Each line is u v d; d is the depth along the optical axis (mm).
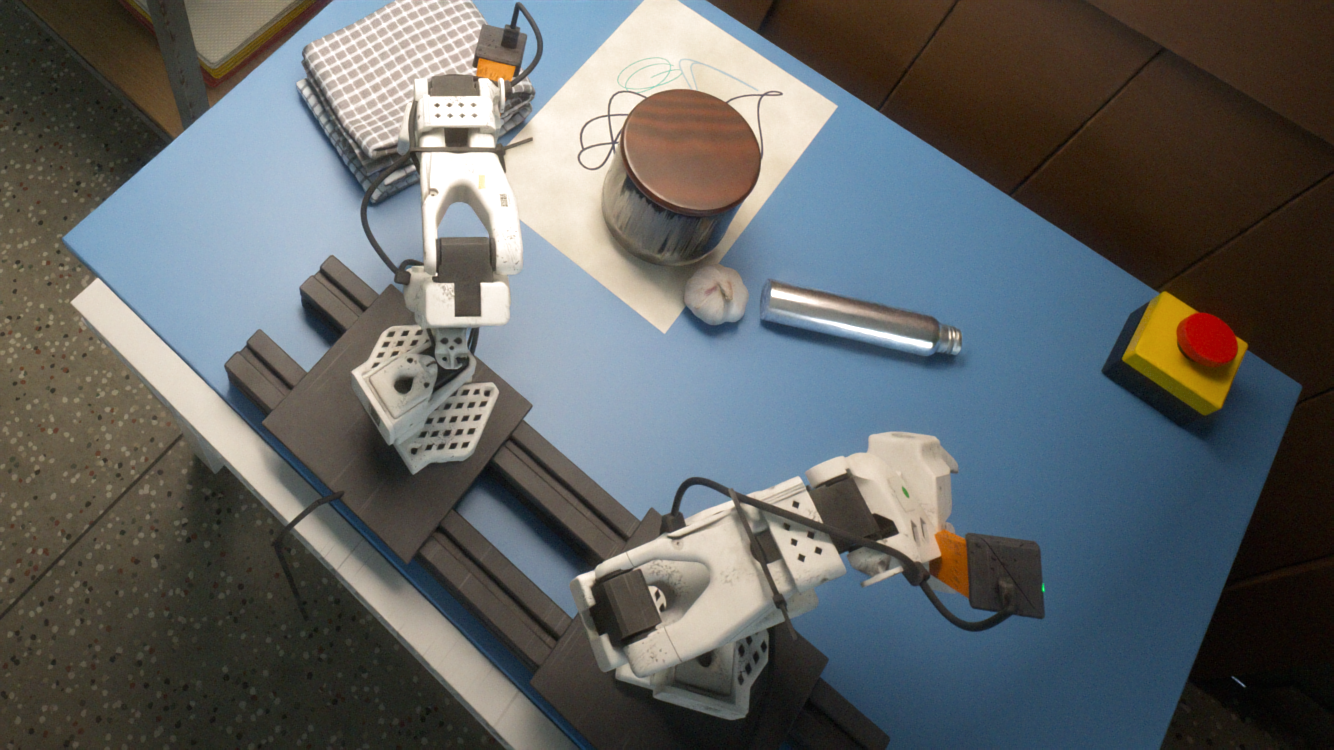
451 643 814
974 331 956
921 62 1131
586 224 1002
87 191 1822
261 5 1636
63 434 1603
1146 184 1030
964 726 790
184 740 1397
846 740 755
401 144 852
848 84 1226
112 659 1445
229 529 1537
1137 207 1054
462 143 771
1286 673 1386
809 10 1198
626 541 823
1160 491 885
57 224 1788
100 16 1702
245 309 949
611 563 646
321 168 1028
